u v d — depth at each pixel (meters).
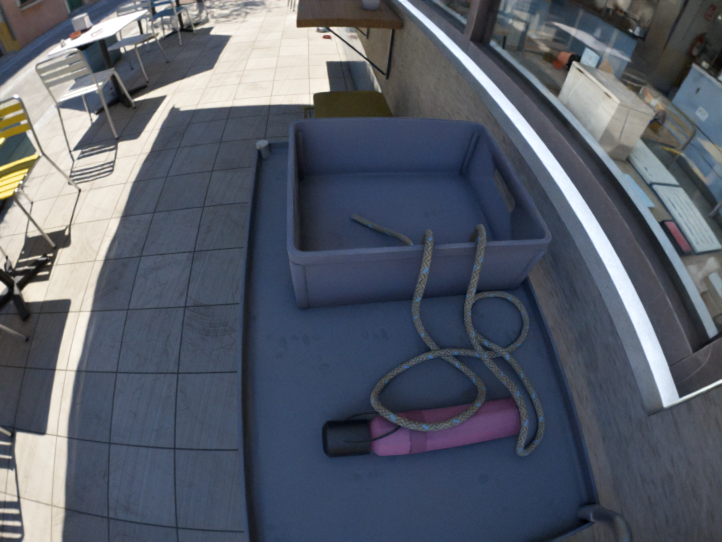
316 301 0.465
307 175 0.625
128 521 0.850
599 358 0.408
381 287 0.456
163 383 1.179
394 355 0.450
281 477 0.350
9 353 1.111
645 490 0.284
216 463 1.037
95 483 0.900
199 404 1.153
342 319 0.475
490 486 0.354
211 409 1.149
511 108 0.683
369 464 0.368
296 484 0.347
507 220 0.521
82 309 1.309
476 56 0.809
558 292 0.506
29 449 0.897
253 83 2.557
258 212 0.577
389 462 0.370
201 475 1.003
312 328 0.464
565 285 0.488
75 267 1.434
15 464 0.841
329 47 3.120
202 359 1.257
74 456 0.938
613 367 0.379
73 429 0.999
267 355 0.437
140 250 1.527
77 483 0.880
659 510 0.253
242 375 0.402
